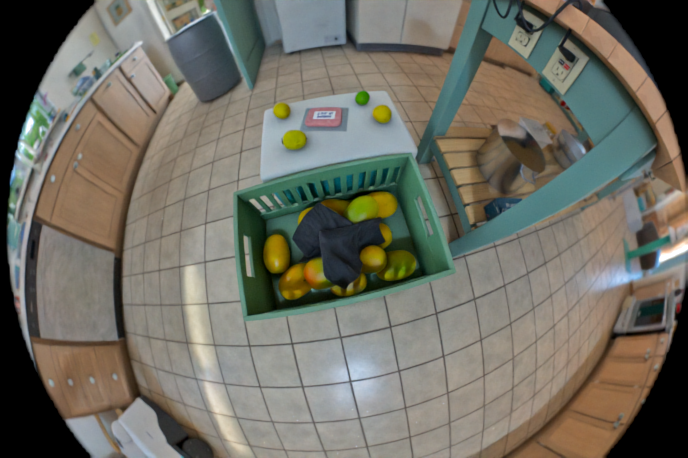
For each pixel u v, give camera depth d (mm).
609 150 95
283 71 1245
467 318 714
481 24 237
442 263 429
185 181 945
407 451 514
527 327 671
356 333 716
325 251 452
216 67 940
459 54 378
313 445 540
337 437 560
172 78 1208
